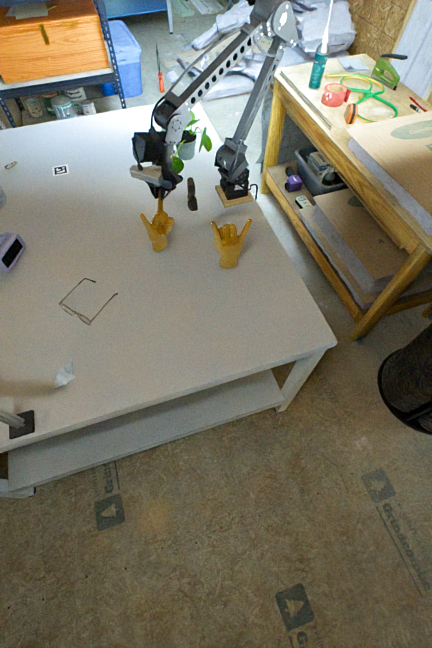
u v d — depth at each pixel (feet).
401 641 4.044
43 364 3.129
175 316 3.392
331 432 5.318
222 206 4.236
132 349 3.203
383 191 4.363
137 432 4.590
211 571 4.410
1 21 7.331
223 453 5.167
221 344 3.223
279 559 4.471
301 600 4.248
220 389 4.898
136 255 3.821
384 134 4.520
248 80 10.794
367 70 6.085
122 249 3.870
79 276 3.669
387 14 9.723
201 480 4.974
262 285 3.586
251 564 4.446
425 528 4.640
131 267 3.729
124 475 5.017
